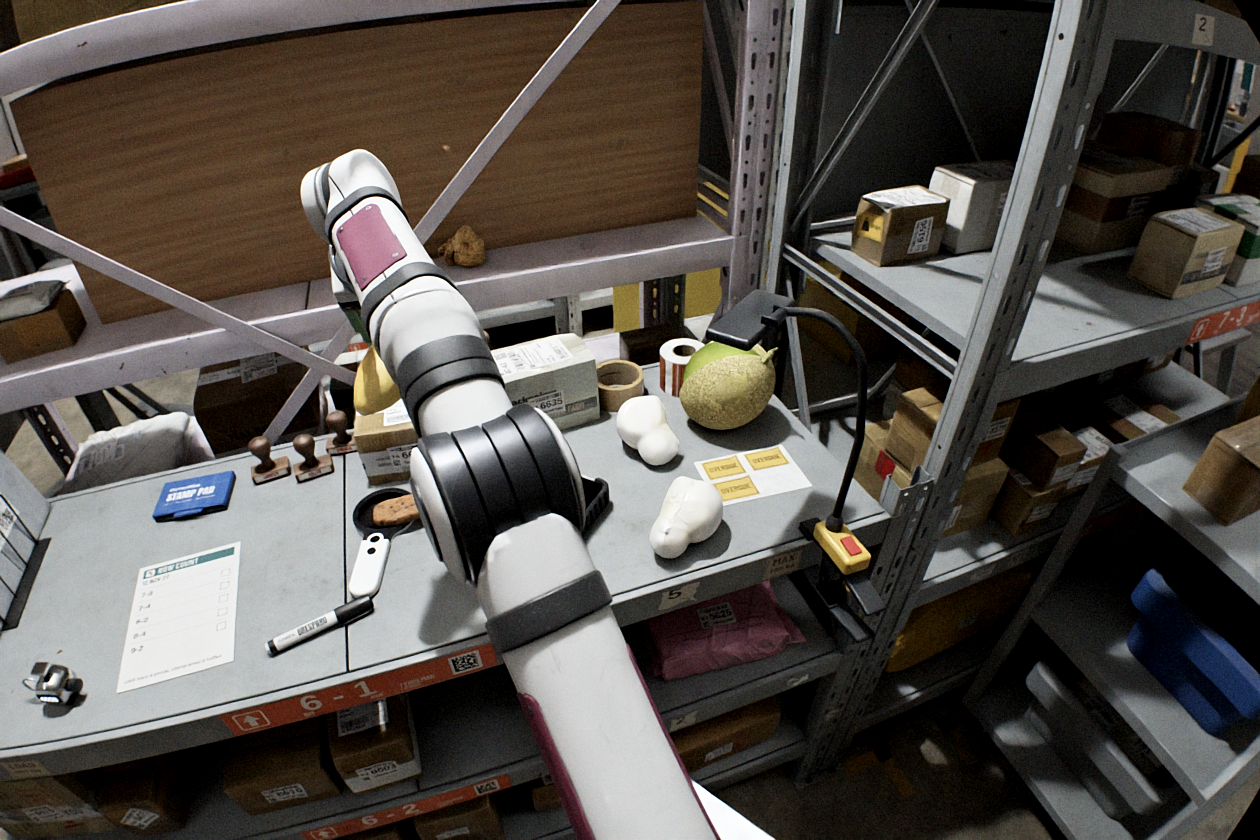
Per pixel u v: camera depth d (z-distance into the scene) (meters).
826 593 0.853
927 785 1.402
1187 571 1.045
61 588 0.821
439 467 0.261
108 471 1.278
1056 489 1.083
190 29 0.716
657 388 1.161
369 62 0.914
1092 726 1.134
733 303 1.236
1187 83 1.327
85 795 0.810
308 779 0.878
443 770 0.963
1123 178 0.984
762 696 1.091
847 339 0.667
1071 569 1.453
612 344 1.736
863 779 1.426
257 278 1.039
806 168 1.093
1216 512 0.841
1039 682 1.241
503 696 1.063
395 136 0.987
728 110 1.128
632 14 0.993
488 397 0.293
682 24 1.026
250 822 0.892
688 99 1.104
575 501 0.277
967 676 1.425
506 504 0.263
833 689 1.181
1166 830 1.105
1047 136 0.594
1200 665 0.894
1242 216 0.928
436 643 0.754
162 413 2.316
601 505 0.896
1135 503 1.203
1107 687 1.032
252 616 0.788
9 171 3.320
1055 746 1.275
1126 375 1.506
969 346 0.768
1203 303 0.921
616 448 1.030
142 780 0.829
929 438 0.999
